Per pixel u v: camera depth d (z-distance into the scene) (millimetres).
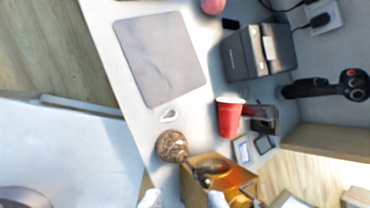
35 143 306
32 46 775
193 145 383
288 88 499
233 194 236
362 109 430
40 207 280
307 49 511
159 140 332
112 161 372
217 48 431
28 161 298
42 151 310
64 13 847
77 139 341
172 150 288
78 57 873
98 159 358
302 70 552
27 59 764
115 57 311
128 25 321
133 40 325
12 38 737
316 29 438
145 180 1014
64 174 326
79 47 877
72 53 860
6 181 280
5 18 725
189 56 385
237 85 459
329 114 520
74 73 861
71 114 338
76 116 342
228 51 396
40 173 306
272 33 348
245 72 357
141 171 402
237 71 382
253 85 491
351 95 367
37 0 789
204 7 381
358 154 358
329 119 525
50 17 815
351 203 2274
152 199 91
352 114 457
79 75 872
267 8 519
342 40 417
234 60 383
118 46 314
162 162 345
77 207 333
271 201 1591
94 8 296
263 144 483
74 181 334
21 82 749
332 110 507
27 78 761
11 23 736
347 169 2617
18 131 294
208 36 419
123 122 388
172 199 351
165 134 339
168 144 311
